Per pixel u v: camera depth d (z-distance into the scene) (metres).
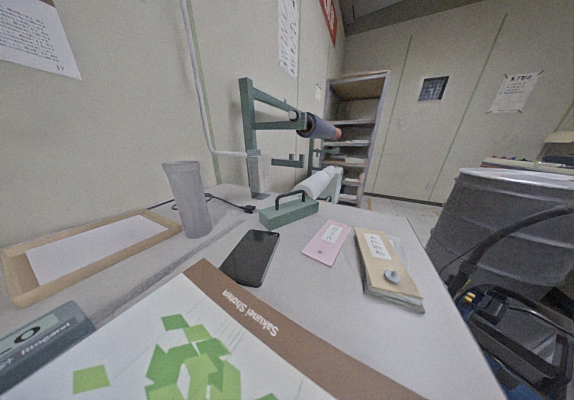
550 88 1.722
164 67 0.439
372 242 0.279
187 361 0.123
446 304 0.191
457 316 0.178
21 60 0.262
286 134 1.185
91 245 0.270
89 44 0.321
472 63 1.906
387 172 2.733
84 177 0.346
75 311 0.152
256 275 0.212
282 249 0.283
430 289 0.210
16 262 0.239
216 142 0.638
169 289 0.169
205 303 0.163
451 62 1.979
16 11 0.252
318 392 0.111
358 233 0.306
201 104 0.516
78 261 0.235
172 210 0.428
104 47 0.339
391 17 2.081
